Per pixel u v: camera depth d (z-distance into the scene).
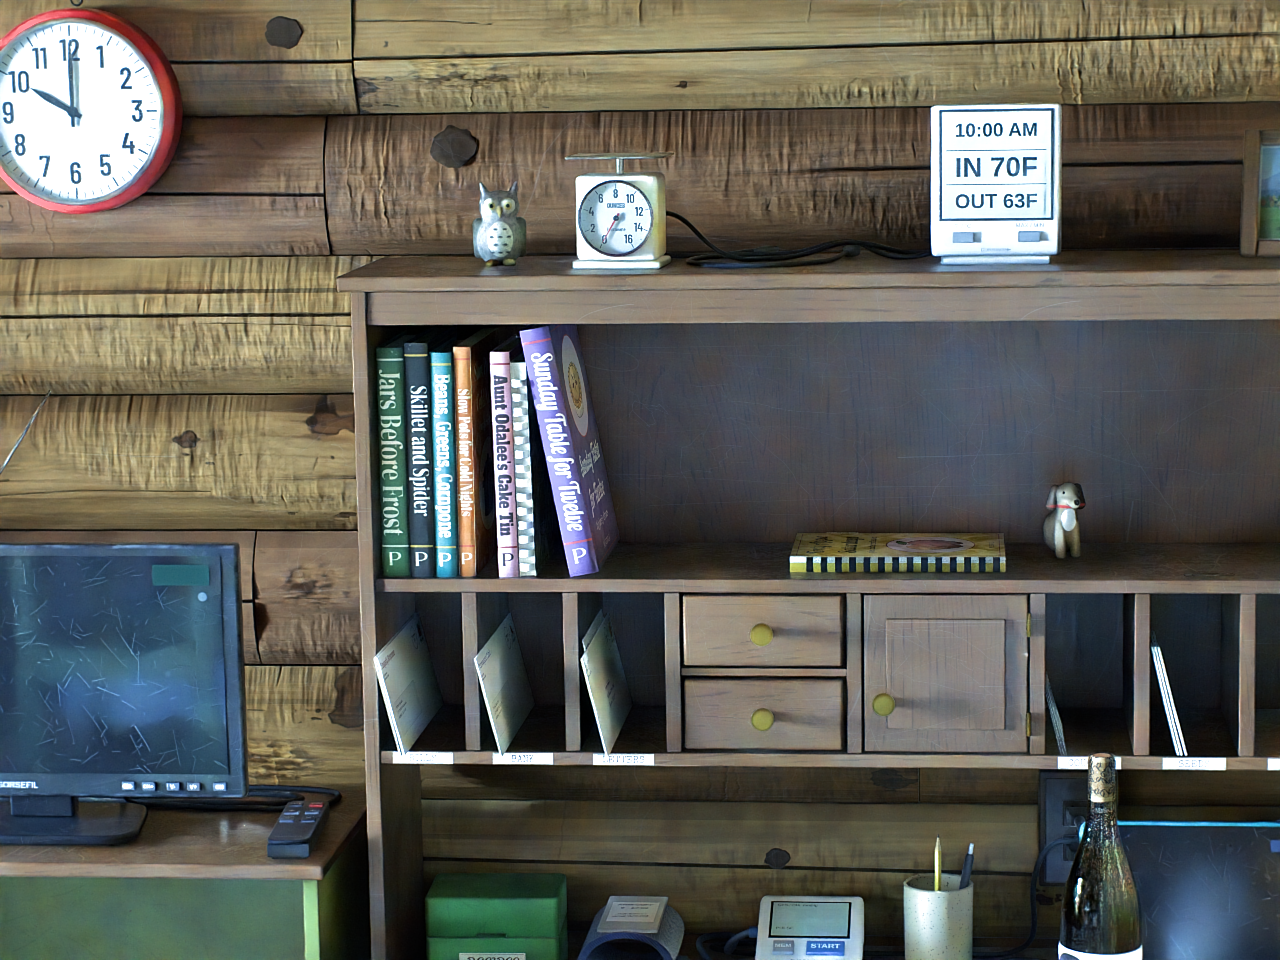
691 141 3.262
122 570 3.179
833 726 3.100
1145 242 3.247
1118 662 3.280
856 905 3.259
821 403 3.269
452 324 3.075
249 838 3.200
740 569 3.139
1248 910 3.161
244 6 3.286
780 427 3.278
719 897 3.386
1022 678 3.075
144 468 3.371
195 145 3.317
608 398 3.291
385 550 3.131
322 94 3.298
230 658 3.182
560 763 3.133
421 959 3.339
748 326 3.265
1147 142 3.211
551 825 3.395
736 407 3.279
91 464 3.380
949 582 3.064
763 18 3.231
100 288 3.356
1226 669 3.202
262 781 3.424
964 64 3.219
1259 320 3.210
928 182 3.240
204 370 3.357
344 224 3.312
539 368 3.083
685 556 3.220
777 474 3.286
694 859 3.375
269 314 3.334
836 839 3.360
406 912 3.297
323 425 3.352
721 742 3.114
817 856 3.361
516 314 3.066
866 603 3.079
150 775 3.211
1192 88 3.212
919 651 3.078
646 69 3.250
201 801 3.337
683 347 3.275
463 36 3.264
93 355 3.362
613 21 3.246
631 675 3.336
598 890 3.393
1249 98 3.216
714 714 3.110
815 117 3.259
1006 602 3.065
